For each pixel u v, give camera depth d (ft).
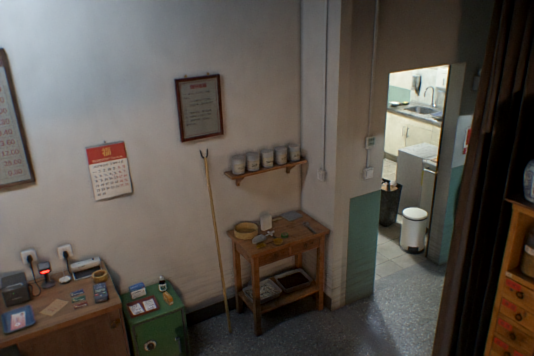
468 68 13.363
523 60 8.063
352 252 13.428
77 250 10.953
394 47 11.691
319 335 12.881
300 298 14.435
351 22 10.780
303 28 11.940
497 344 6.921
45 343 9.363
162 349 11.531
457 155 14.433
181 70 10.796
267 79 12.025
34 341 9.203
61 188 10.299
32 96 9.413
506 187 8.683
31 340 9.165
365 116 11.961
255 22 11.337
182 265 12.583
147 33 10.142
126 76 10.216
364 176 12.561
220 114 11.585
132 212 11.341
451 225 15.500
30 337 8.996
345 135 11.829
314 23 11.488
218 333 13.074
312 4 11.393
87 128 10.160
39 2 8.944
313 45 11.721
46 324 9.179
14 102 9.215
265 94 12.142
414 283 14.985
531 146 8.227
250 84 11.824
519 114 8.142
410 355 12.091
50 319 9.317
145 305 11.446
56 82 9.551
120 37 9.889
